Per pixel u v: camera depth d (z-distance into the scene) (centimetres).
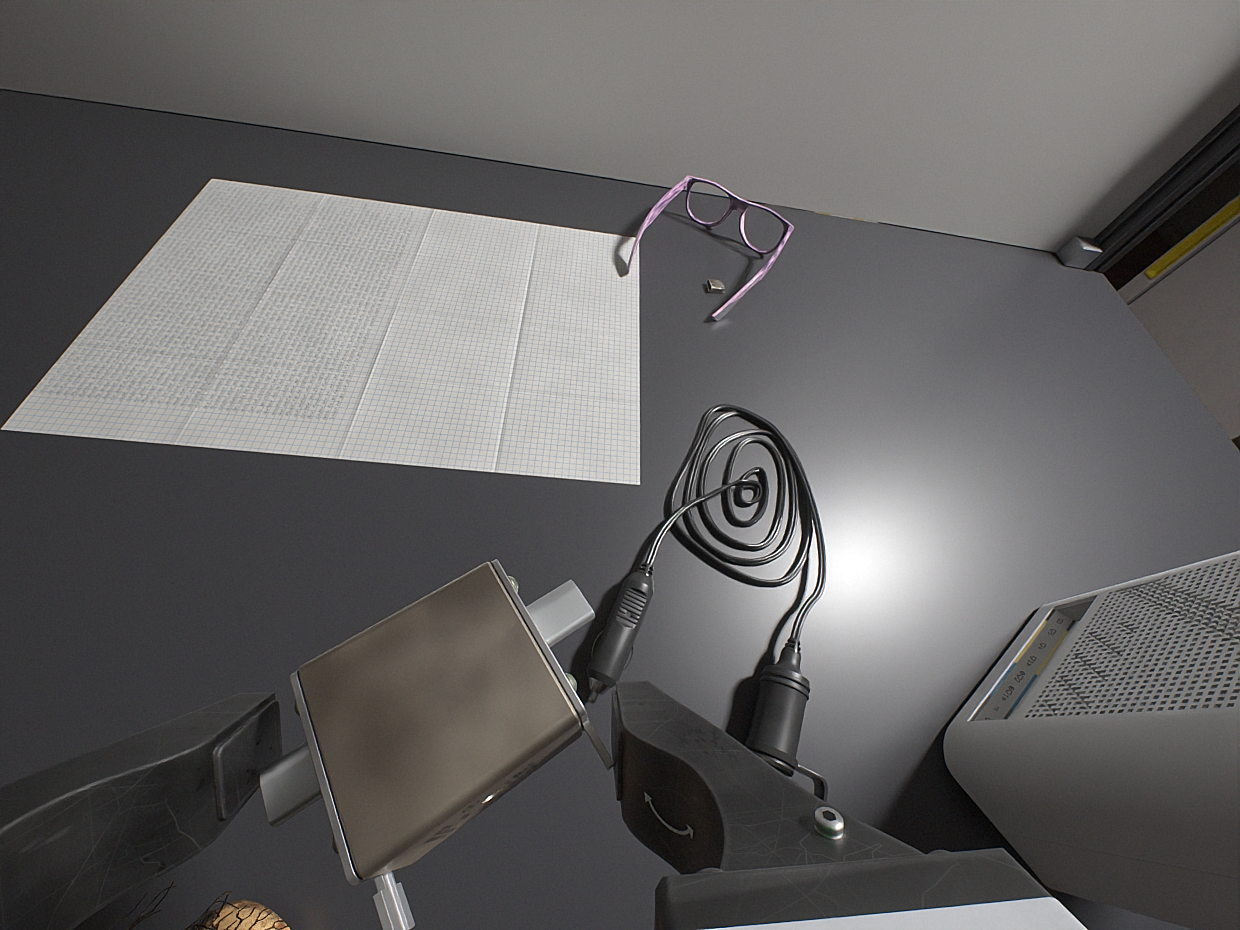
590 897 22.1
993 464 39.9
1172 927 24.7
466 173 50.3
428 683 10.0
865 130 48.9
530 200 49.5
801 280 49.2
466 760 9.2
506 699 9.9
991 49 42.8
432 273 41.8
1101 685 22.1
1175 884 18.2
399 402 34.5
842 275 50.7
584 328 41.0
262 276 38.8
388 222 44.4
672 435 36.6
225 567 27.1
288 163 46.9
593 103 47.4
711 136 49.8
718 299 45.7
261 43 43.5
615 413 36.8
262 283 38.4
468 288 41.5
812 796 7.5
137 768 8.0
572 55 44.0
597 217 49.6
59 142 43.8
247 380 33.6
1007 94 45.7
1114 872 20.3
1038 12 40.4
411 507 30.6
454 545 29.7
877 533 34.7
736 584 31.1
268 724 10.5
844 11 40.8
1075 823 20.8
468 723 9.6
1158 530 38.9
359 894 21.0
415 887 21.4
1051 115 47.2
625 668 26.3
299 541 28.5
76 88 46.6
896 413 41.3
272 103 47.7
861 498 36.1
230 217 41.8
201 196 42.6
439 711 9.7
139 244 38.7
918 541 34.9
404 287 40.4
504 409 35.5
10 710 22.4
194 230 40.3
